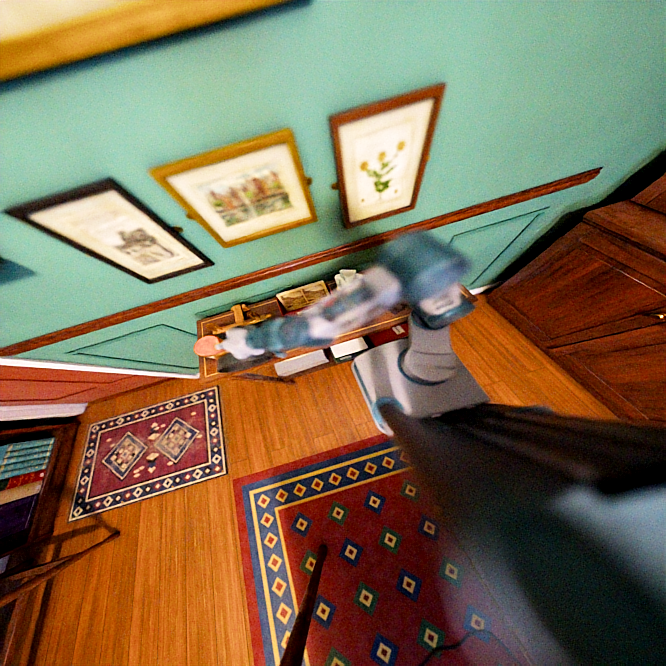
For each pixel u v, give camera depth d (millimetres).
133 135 307
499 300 1307
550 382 1153
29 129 275
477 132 446
